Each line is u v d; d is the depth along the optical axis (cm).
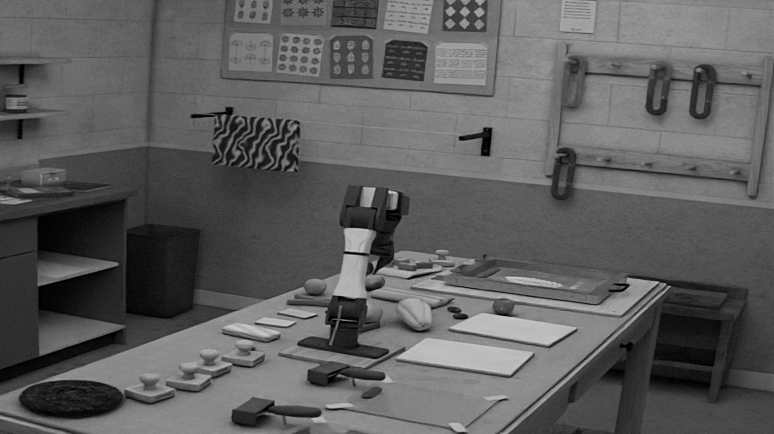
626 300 320.7
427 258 373.3
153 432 200.3
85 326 495.1
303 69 535.0
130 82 557.7
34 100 496.3
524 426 222.5
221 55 553.2
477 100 505.3
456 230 521.3
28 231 430.4
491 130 504.6
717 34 457.4
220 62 554.2
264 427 206.7
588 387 279.6
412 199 527.1
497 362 253.4
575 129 490.0
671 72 466.2
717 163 465.9
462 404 225.8
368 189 264.2
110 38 536.6
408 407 222.5
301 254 556.3
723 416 440.7
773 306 469.3
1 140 481.7
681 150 473.1
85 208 496.9
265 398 223.5
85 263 489.6
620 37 474.1
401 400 226.7
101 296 502.8
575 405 449.8
